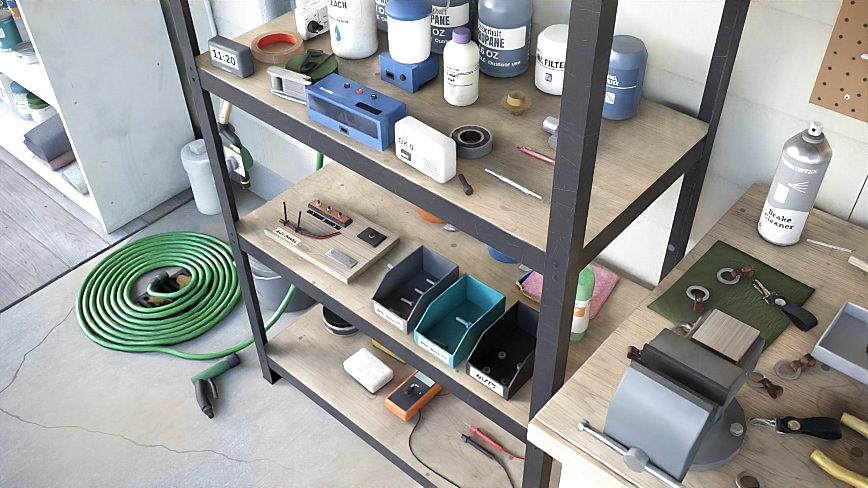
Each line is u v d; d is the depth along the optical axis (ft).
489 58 4.897
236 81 5.011
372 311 5.480
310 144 4.725
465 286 5.444
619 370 3.616
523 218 3.993
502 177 4.191
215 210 9.071
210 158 5.713
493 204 4.078
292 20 5.589
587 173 3.450
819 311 3.849
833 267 4.064
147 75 8.358
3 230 8.955
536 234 3.904
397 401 6.521
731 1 4.109
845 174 4.320
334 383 6.815
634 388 2.967
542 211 4.029
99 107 8.100
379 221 6.171
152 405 7.177
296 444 6.844
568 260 3.722
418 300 5.247
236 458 6.756
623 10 4.705
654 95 4.875
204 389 7.192
